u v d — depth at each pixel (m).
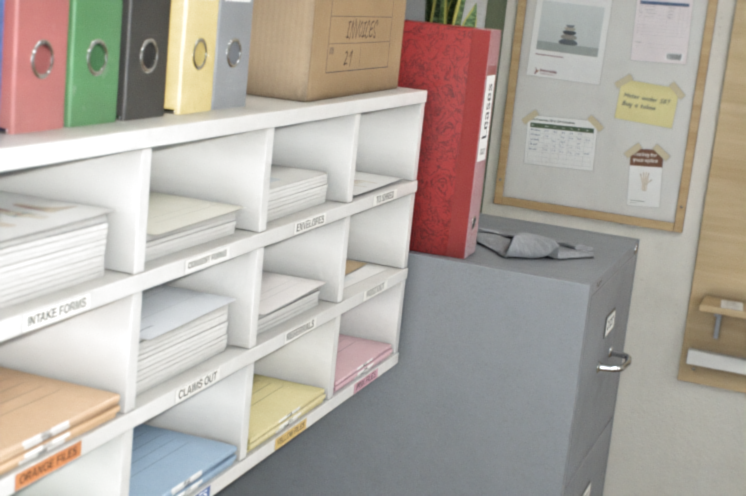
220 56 1.411
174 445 1.505
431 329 2.053
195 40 1.349
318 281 1.749
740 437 3.634
